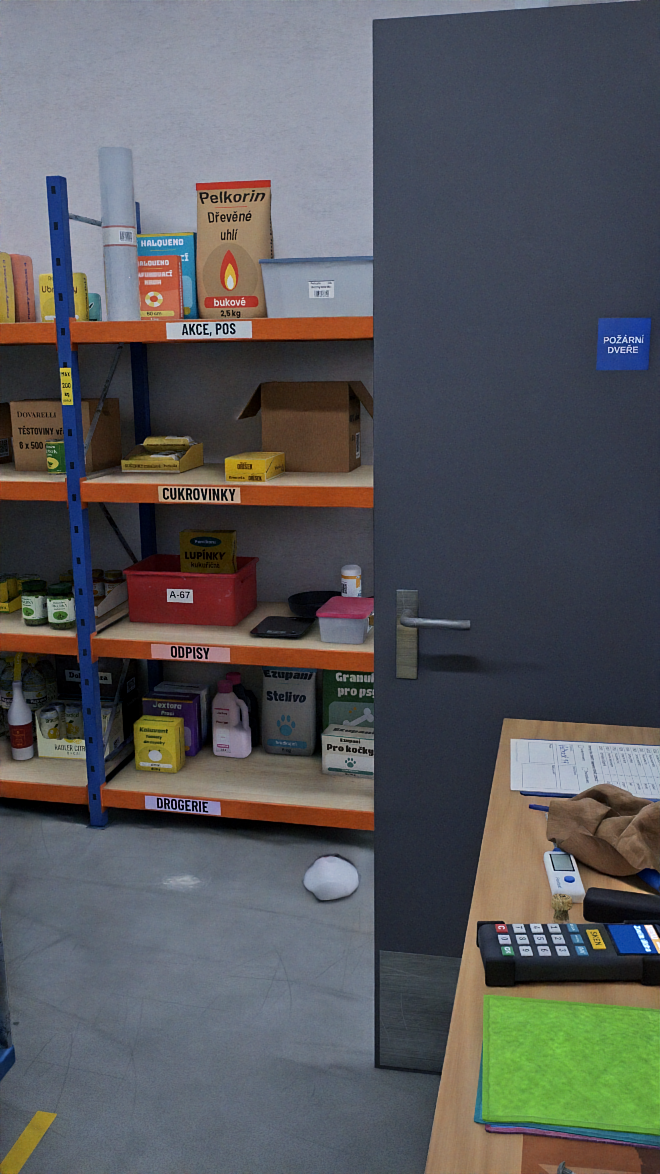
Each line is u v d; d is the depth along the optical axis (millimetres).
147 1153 2049
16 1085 2244
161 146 3535
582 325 1846
